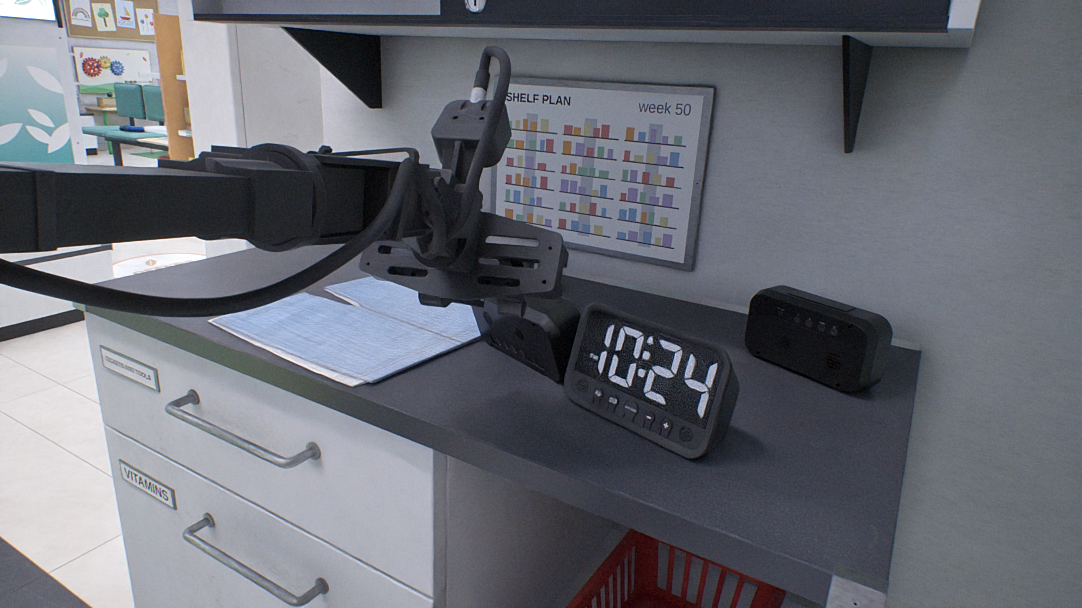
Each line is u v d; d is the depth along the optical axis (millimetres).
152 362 784
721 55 798
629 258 917
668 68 834
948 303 739
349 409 607
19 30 2635
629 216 901
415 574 628
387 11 762
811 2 512
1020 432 734
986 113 680
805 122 769
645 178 876
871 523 456
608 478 492
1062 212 668
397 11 755
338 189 308
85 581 1574
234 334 709
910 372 700
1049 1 635
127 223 199
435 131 469
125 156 7820
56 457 2042
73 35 7698
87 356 2717
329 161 299
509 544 736
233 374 703
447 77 1008
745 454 532
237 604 822
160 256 4082
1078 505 723
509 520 724
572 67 900
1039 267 689
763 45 772
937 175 715
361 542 659
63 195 180
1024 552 762
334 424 635
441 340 709
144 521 899
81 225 186
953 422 766
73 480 1937
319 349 674
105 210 192
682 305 871
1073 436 710
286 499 709
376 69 1056
